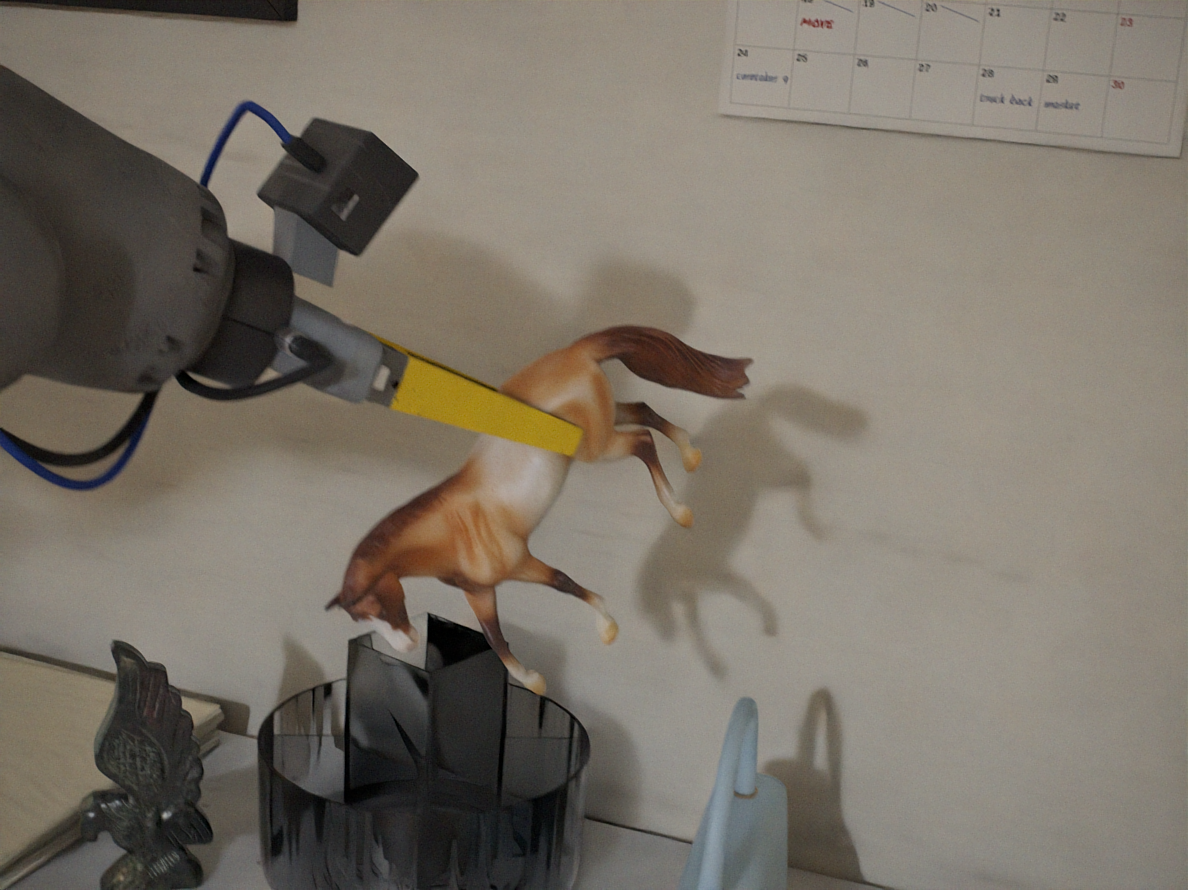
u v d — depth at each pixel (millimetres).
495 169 1203
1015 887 1189
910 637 1174
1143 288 1064
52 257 607
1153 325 1067
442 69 1200
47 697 1338
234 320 706
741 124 1132
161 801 1124
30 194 609
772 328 1158
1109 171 1055
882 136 1101
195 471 1357
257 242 1287
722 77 1121
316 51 1232
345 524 1318
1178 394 1072
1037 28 1043
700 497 1206
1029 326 1095
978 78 1062
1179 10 1011
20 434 1412
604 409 830
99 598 1423
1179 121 1026
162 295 667
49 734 1275
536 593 1272
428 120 1213
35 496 1422
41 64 1319
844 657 1195
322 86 1237
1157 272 1059
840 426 1157
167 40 1274
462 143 1208
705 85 1135
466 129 1204
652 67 1145
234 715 1401
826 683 1205
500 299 1226
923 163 1095
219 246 687
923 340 1122
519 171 1197
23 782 1198
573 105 1171
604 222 1183
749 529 1198
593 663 1268
